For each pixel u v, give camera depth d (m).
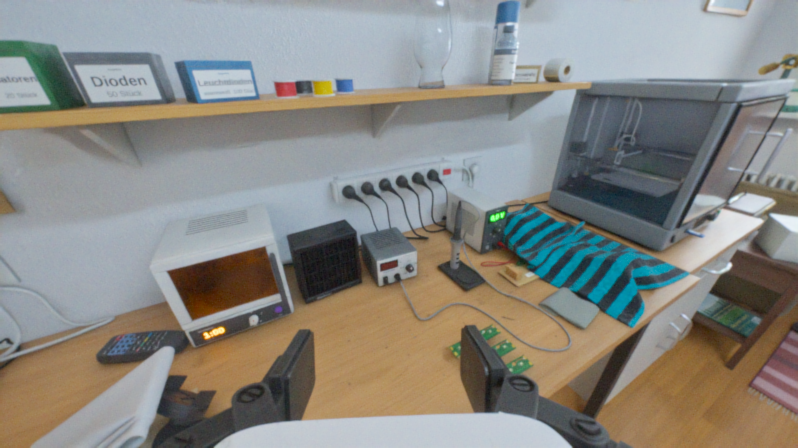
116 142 0.515
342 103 0.559
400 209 0.989
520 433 0.075
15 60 0.369
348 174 0.842
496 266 0.844
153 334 0.615
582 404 1.215
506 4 0.750
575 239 0.960
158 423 0.478
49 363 0.583
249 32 0.602
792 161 1.793
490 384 0.113
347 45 0.701
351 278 0.757
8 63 0.368
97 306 0.673
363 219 0.933
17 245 0.565
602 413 1.182
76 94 0.445
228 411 0.099
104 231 0.622
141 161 0.603
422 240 0.980
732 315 1.406
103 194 0.596
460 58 0.862
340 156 0.808
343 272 0.745
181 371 0.563
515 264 0.851
